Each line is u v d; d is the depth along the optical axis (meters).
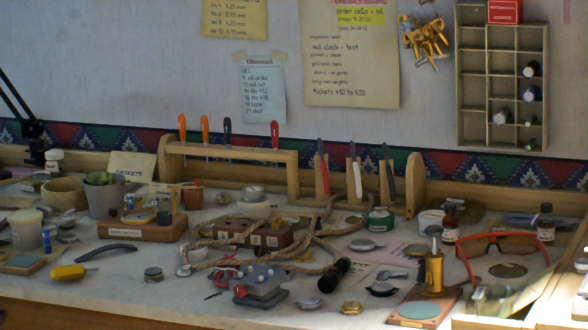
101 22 2.784
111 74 2.815
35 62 2.889
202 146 2.663
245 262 2.265
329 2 2.551
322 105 2.622
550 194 2.455
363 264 2.277
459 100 2.470
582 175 2.448
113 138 2.865
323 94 2.616
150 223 2.450
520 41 2.413
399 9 2.497
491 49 2.412
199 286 2.217
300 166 2.694
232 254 2.358
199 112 2.753
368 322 2.037
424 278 2.180
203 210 2.604
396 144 2.589
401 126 2.572
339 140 2.638
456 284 2.154
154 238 2.435
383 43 2.531
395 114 2.570
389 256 2.309
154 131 2.815
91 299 2.188
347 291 2.164
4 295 2.268
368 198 2.600
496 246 2.329
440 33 2.415
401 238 2.394
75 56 2.839
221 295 2.174
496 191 2.500
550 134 2.450
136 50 2.770
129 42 2.771
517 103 2.430
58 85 2.882
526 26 2.351
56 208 2.631
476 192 2.518
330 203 2.558
